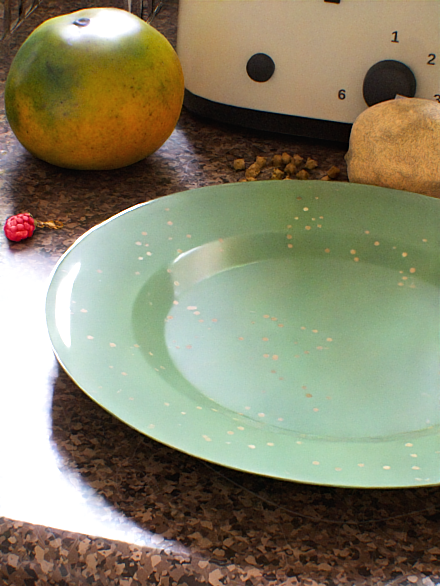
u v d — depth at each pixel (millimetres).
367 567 400
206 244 537
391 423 450
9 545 405
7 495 420
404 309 514
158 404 437
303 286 525
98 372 448
